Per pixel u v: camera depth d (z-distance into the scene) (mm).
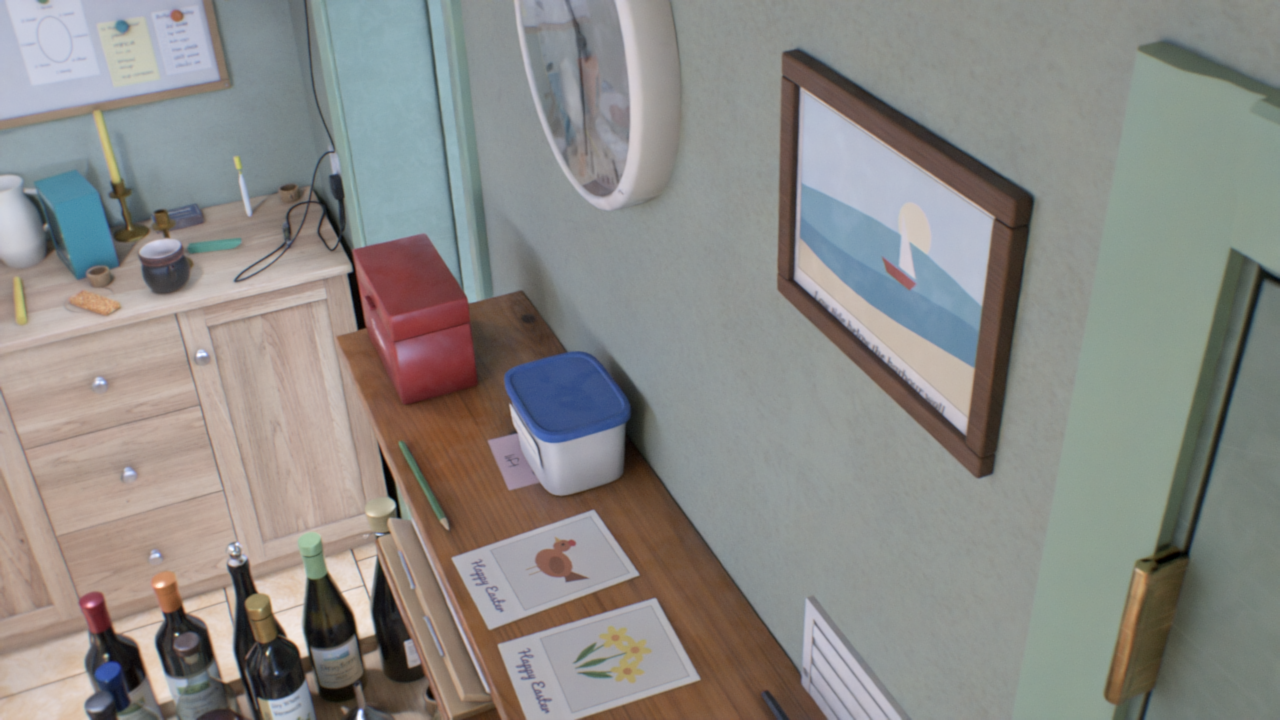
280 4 3014
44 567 2996
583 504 1287
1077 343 644
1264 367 536
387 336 1418
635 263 1225
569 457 1269
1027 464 710
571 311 1467
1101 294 592
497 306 1612
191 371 2919
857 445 894
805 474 986
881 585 913
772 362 991
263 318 2912
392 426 1410
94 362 2793
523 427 1304
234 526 3152
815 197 847
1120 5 560
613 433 1275
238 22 2996
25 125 2921
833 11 781
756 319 998
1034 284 665
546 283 1536
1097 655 676
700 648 1120
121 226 3109
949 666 850
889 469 859
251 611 1716
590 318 1405
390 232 2831
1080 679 694
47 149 2967
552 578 1199
